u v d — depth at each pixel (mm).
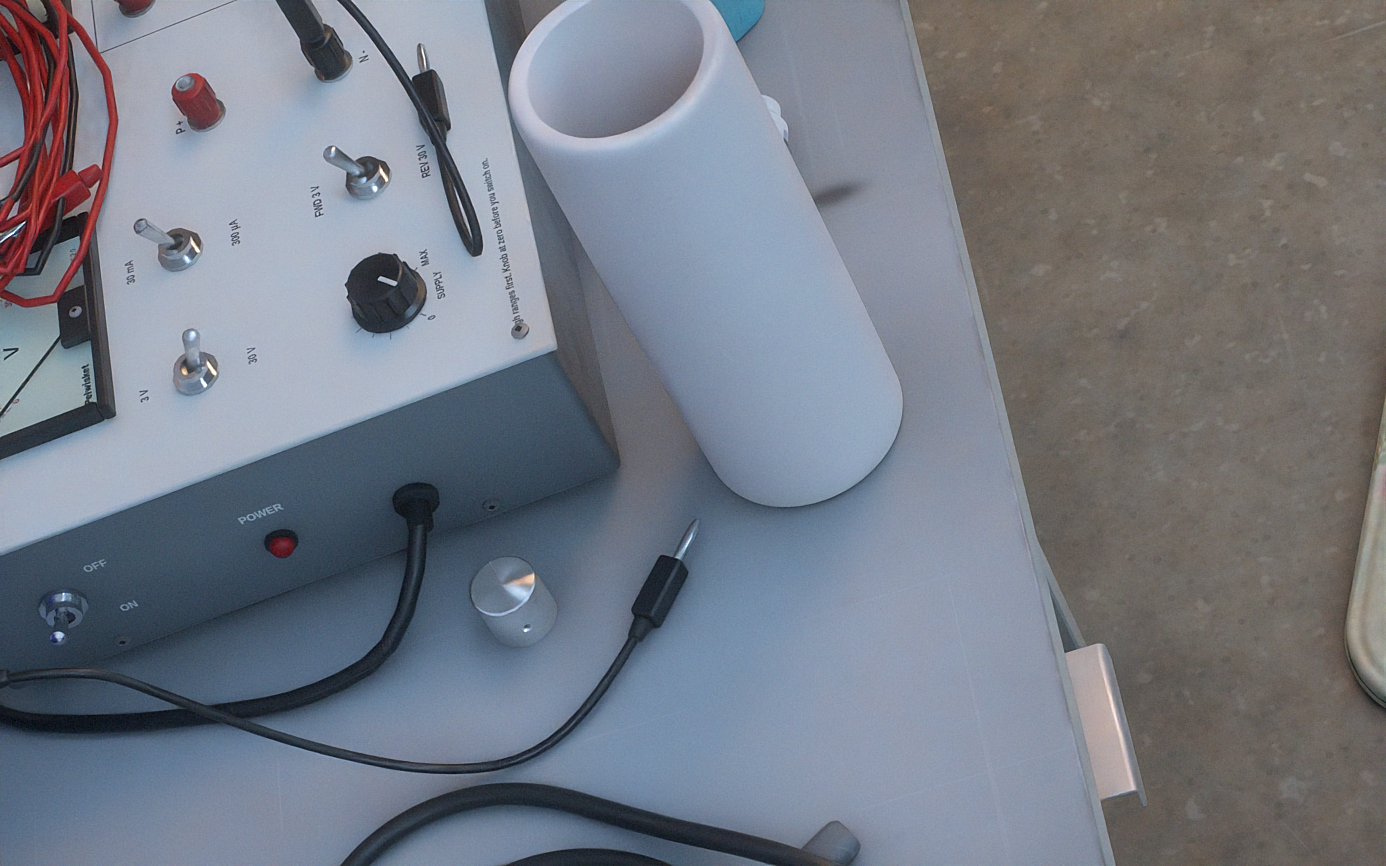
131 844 1152
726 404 1098
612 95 1069
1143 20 2196
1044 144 2166
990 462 1128
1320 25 2149
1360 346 2010
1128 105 2162
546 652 1142
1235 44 2162
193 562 1160
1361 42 2132
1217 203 2099
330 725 1153
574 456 1155
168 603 1173
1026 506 1136
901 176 1206
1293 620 1924
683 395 1105
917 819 1064
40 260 1179
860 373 1114
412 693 1150
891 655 1100
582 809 1097
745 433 1110
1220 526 1973
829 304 1089
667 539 1152
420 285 1135
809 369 1093
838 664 1104
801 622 1117
